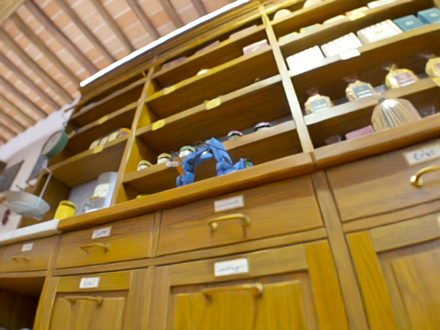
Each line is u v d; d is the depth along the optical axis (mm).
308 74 1122
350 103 878
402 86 820
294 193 555
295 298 437
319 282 433
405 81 881
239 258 522
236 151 1056
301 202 536
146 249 640
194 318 490
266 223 543
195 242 591
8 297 1186
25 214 1289
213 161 1108
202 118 1323
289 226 517
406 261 391
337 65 1085
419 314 338
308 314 417
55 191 1711
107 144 1462
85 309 612
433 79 776
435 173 445
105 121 1680
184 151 1172
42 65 2675
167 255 608
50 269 757
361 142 522
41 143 2785
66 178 1745
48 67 2703
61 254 775
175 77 1766
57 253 788
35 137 3028
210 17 1789
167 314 518
